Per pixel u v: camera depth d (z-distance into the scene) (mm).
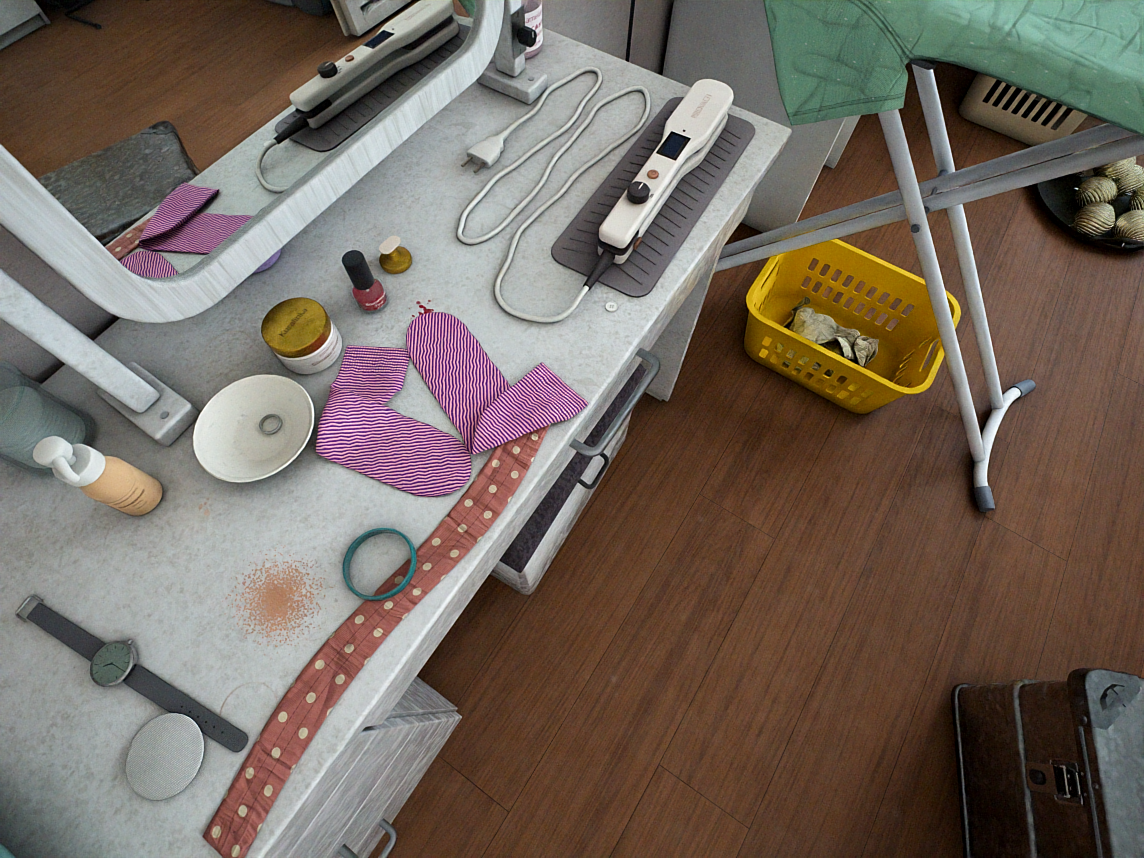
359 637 465
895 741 1113
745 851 1034
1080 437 1405
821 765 1094
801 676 1164
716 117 676
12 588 479
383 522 508
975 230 1700
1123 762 795
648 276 627
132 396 507
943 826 1051
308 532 503
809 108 813
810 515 1312
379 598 468
